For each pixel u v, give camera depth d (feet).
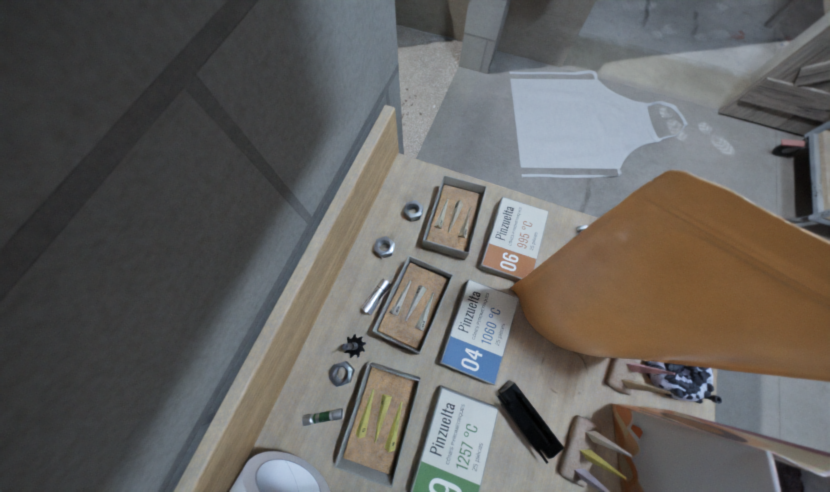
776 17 5.986
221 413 0.912
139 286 0.565
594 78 5.722
